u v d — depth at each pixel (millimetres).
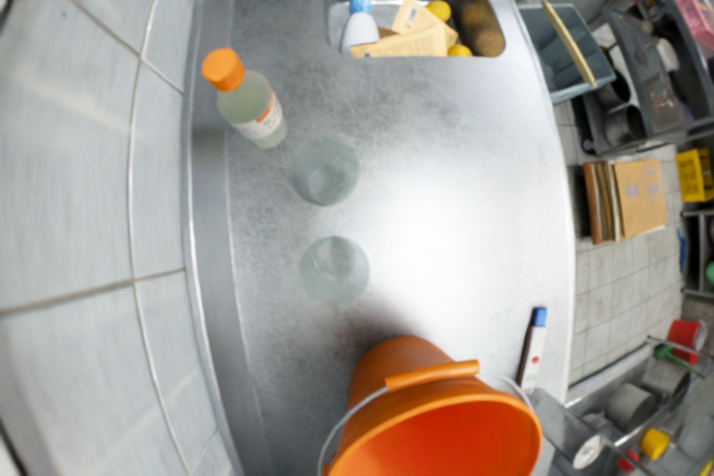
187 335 240
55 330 97
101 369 123
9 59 70
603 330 1150
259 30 377
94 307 132
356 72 371
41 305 93
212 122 322
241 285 348
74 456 74
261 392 336
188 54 272
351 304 347
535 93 370
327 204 356
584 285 1173
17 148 84
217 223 319
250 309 346
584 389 1070
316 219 355
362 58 373
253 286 348
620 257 1183
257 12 380
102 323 136
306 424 332
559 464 836
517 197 357
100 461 90
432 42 415
